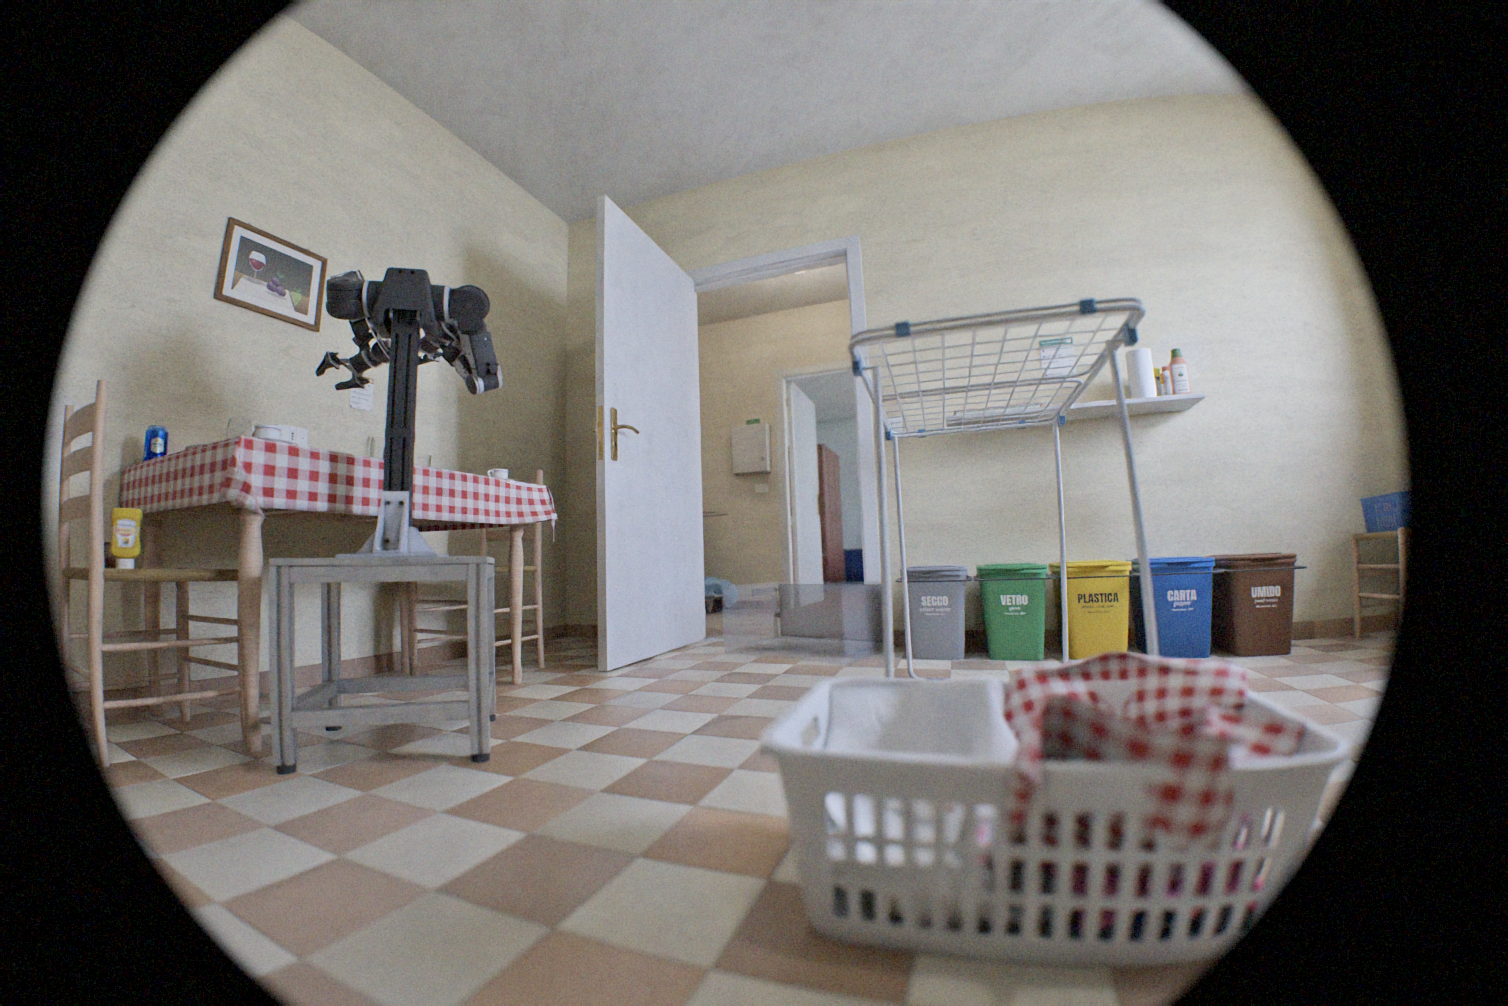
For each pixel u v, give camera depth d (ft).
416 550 4.593
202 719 4.853
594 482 11.487
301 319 6.785
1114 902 1.653
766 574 16.667
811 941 2.005
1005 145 9.091
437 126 8.886
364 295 4.583
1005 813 1.761
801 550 17.166
